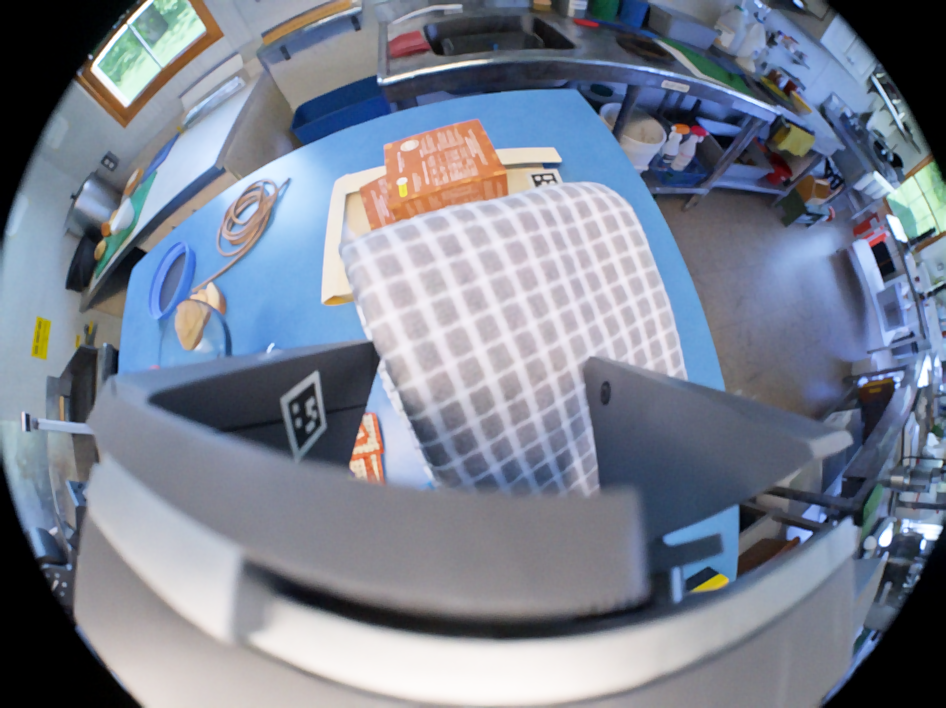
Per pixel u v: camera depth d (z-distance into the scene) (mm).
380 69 478
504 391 108
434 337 99
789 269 1274
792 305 1229
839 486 586
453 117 440
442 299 100
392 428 346
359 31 614
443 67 470
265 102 646
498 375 106
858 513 245
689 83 499
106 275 479
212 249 420
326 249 380
